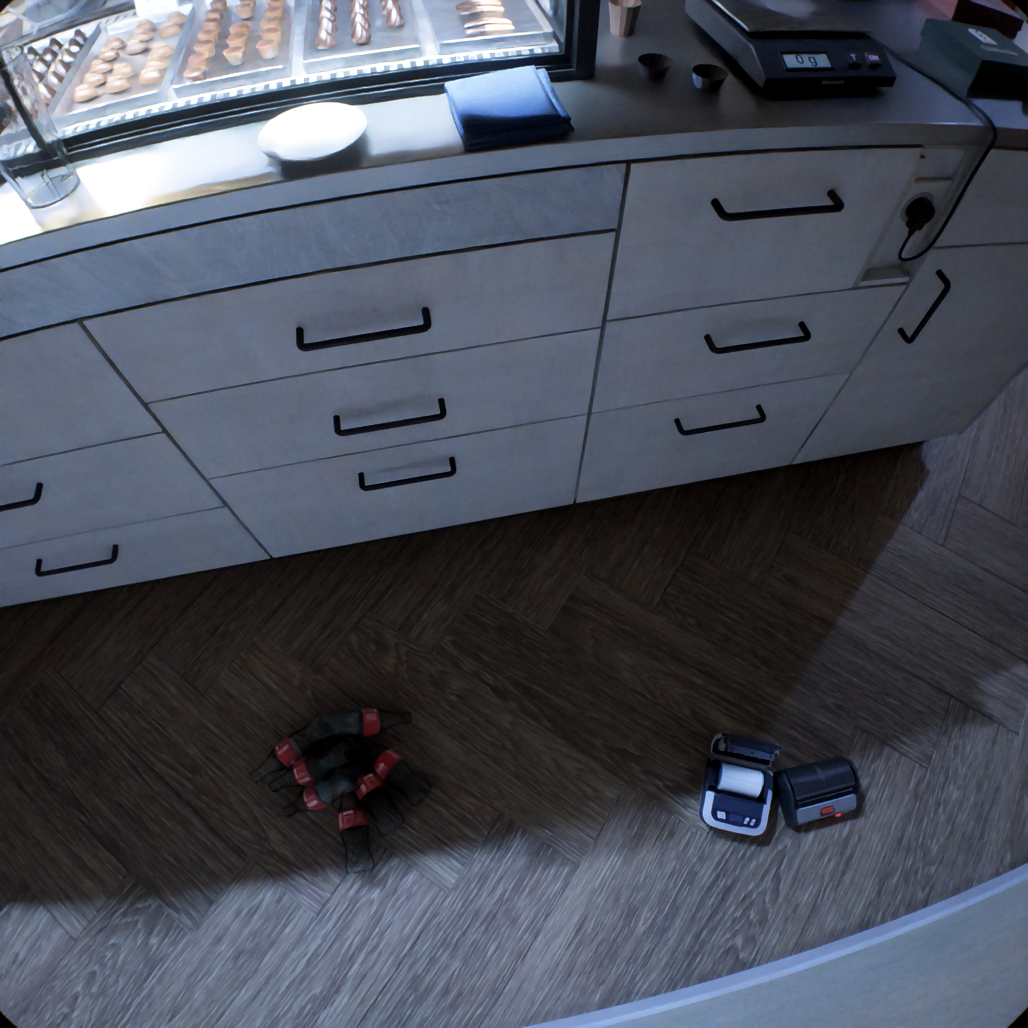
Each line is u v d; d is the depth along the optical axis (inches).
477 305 30.77
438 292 29.57
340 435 35.40
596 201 26.77
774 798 44.15
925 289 35.88
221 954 39.35
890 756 45.26
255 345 30.06
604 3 31.23
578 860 42.48
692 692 48.11
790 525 55.15
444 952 39.68
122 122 24.48
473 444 41.25
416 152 23.76
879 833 42.60
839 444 51.84
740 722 46.91
